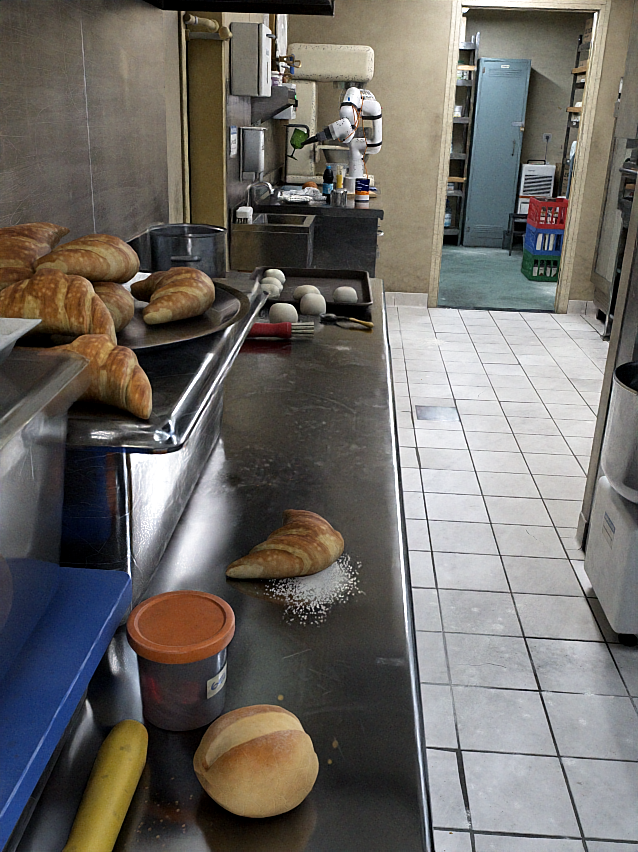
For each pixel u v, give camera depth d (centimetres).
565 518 289.1
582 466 332.9
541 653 215.9
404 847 50.0
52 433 59.7
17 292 72.1
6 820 41.4
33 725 46.7
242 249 339.6
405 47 534.5
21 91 129.9
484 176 850.5
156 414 60.5
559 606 236.9
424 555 261.6
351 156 445.0
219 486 96.5
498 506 296.2
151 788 53.7
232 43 316.5
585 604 238.3
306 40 536.2
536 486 313.7
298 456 105.7
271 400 125.5
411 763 56.4
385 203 570.7
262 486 96.9
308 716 60.5
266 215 368.1
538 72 853.3
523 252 795.5
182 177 247.3
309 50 483.0
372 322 173.9
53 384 60.7
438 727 188.5
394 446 109.9
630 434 204.3
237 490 95.7
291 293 197.9
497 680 204.9
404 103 546.8
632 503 218.6
